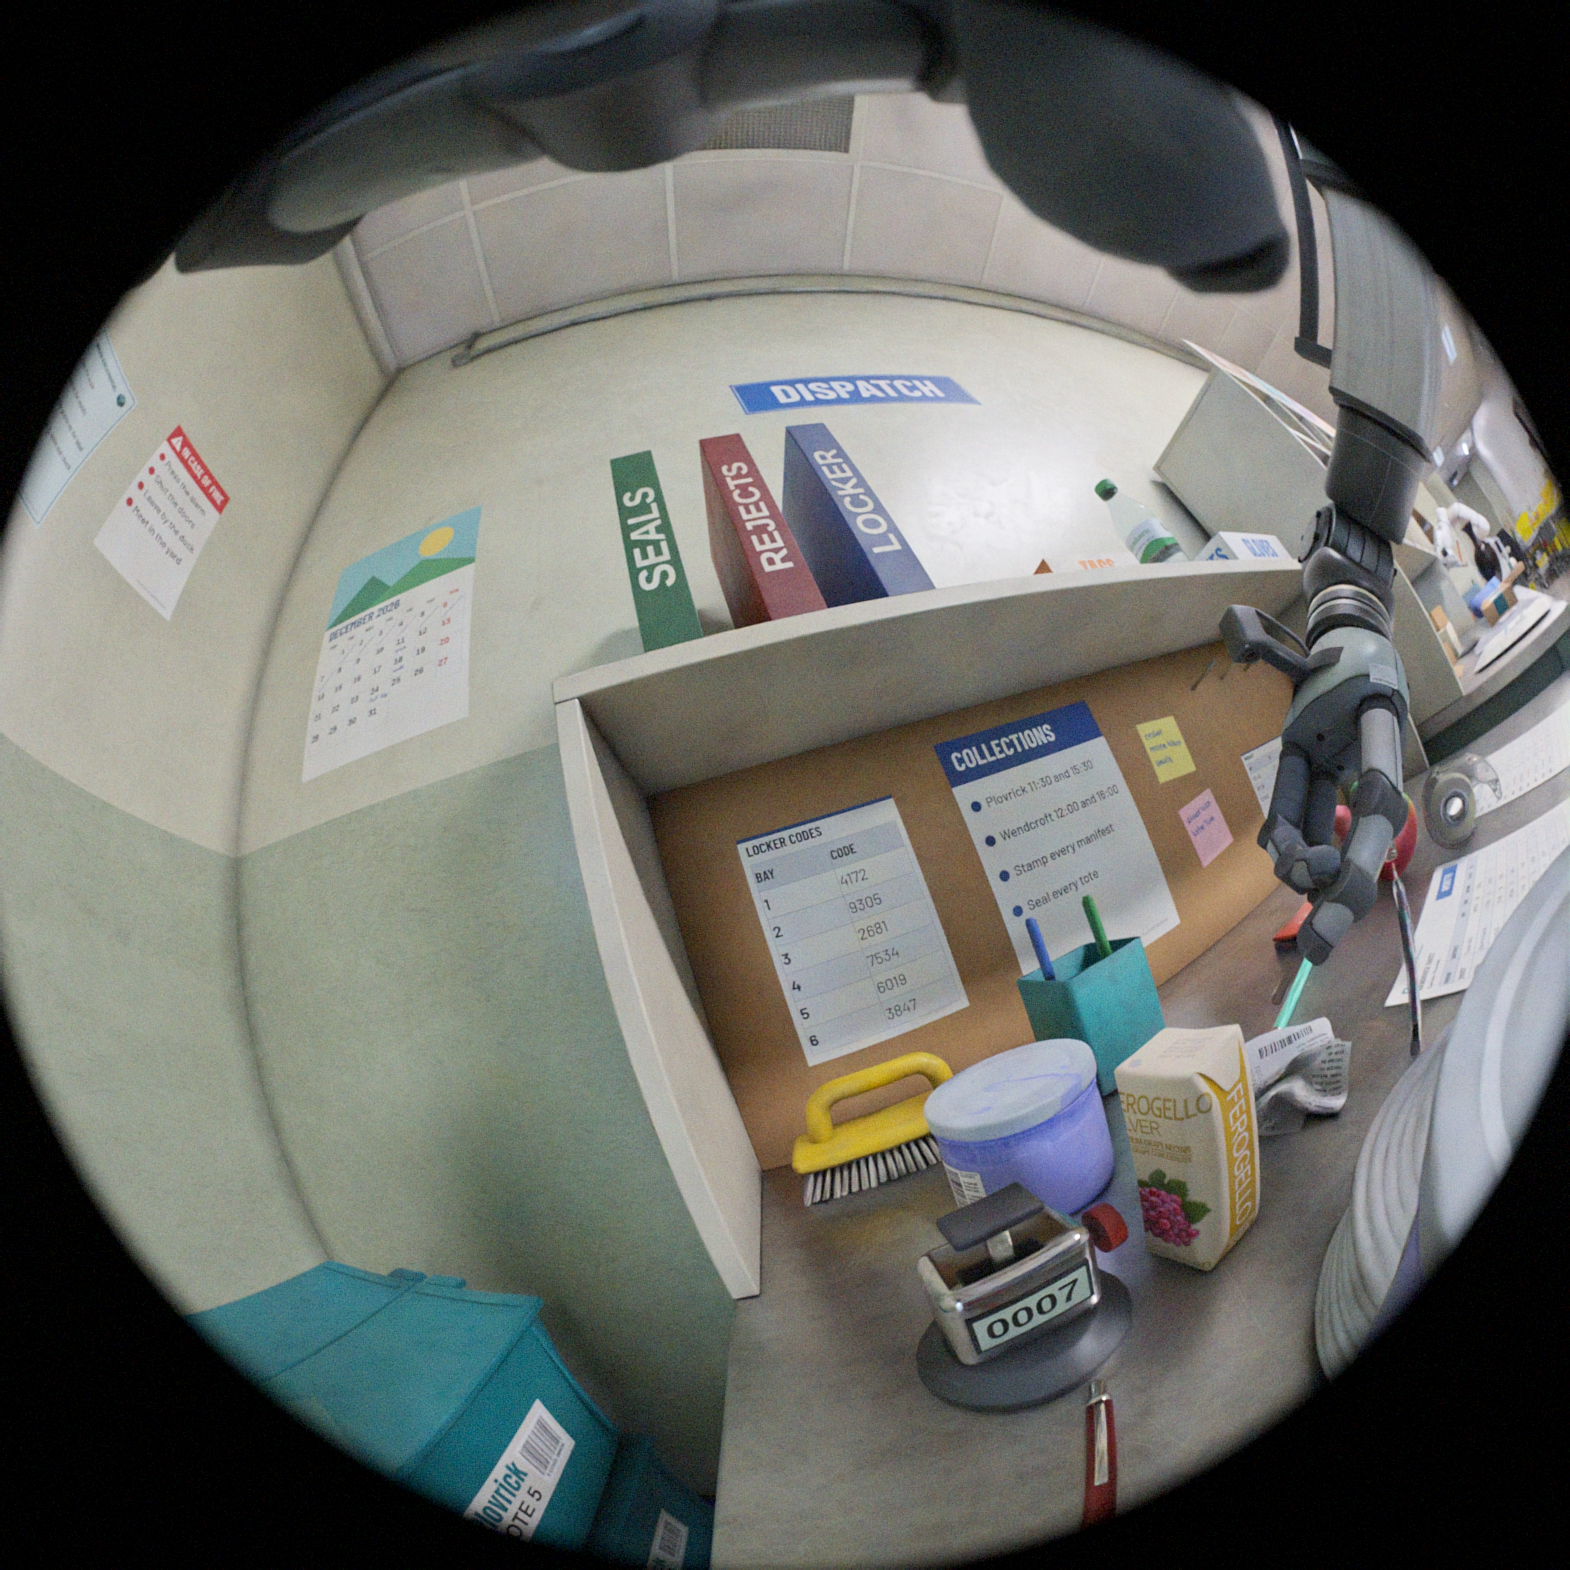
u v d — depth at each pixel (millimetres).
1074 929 427
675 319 959
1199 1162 90
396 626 559
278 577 572
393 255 569
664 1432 190
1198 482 676
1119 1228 97
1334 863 103
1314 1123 99
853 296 1084
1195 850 460
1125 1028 275
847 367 844
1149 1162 108
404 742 499
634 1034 218
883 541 357
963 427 771
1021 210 900
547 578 590
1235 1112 92
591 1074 390
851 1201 254
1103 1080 262
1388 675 101
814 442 405
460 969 414
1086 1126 175
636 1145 367
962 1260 104
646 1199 345
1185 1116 98
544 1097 376
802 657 325
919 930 425
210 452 306
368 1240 261
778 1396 83
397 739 498
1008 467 730
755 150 663
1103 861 453
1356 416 94
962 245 1090
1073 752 496
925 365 879
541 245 805
